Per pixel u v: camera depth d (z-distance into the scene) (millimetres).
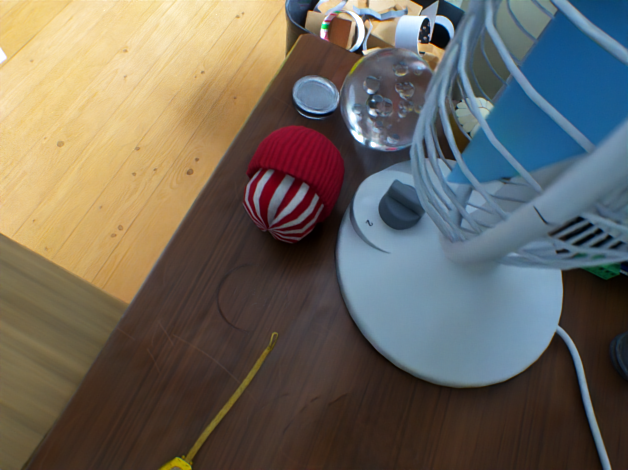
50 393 305
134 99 1328
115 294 1098
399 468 282
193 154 1293
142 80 1360
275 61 1488
